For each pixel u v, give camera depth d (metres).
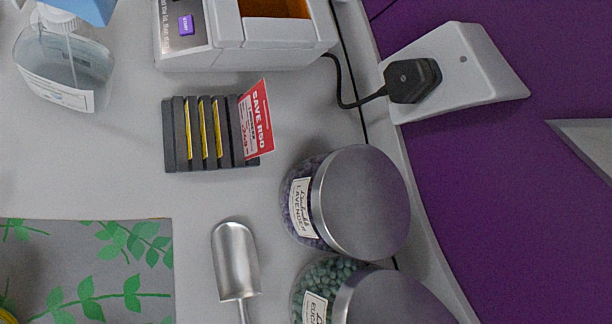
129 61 0.417
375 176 0.289
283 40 0.344
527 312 0.247
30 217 0.324
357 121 0.411
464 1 0.279
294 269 0.321
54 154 0.358
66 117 0.378
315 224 0.279
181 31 0.369
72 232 0.322
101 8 0.196
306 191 0.303
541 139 0.231
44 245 0.312
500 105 0.251
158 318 0.289
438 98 0.274
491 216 0.258
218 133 0.350
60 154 0.359
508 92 0.232
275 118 0.403
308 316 0.268
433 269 0.292
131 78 0.408
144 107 0.393
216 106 0.359
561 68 0.222
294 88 0.424
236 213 0.347
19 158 0.351
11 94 0.382
